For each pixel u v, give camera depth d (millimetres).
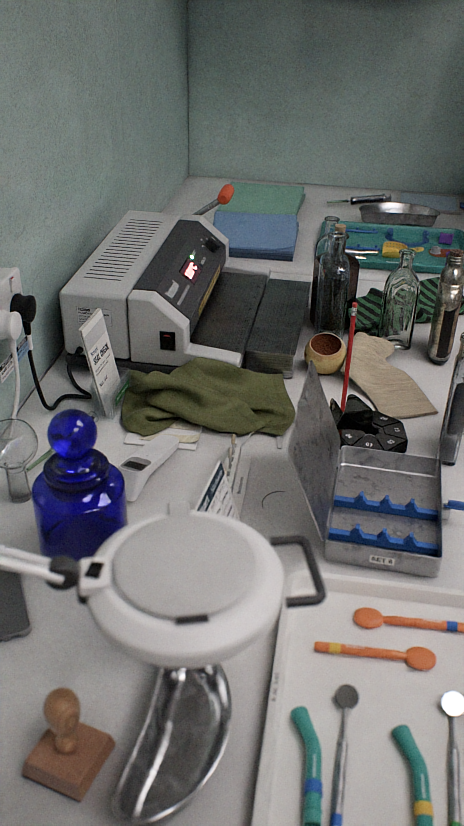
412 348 1438
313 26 2008
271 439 1192
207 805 715
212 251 1499
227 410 1229
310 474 956
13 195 1149
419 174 2162
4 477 1104
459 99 2041
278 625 891
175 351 1290
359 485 1104
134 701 804
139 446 1171
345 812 708
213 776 738
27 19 1130
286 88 2101
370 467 1135
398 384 1316
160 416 1210
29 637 870
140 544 639
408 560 948
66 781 710
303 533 1019
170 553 630
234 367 1284
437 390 1318
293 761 748
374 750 759
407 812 709
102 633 595
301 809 709
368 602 917
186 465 1135
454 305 1318
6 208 1131
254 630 587
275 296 1500
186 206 2057
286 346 1336
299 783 730
